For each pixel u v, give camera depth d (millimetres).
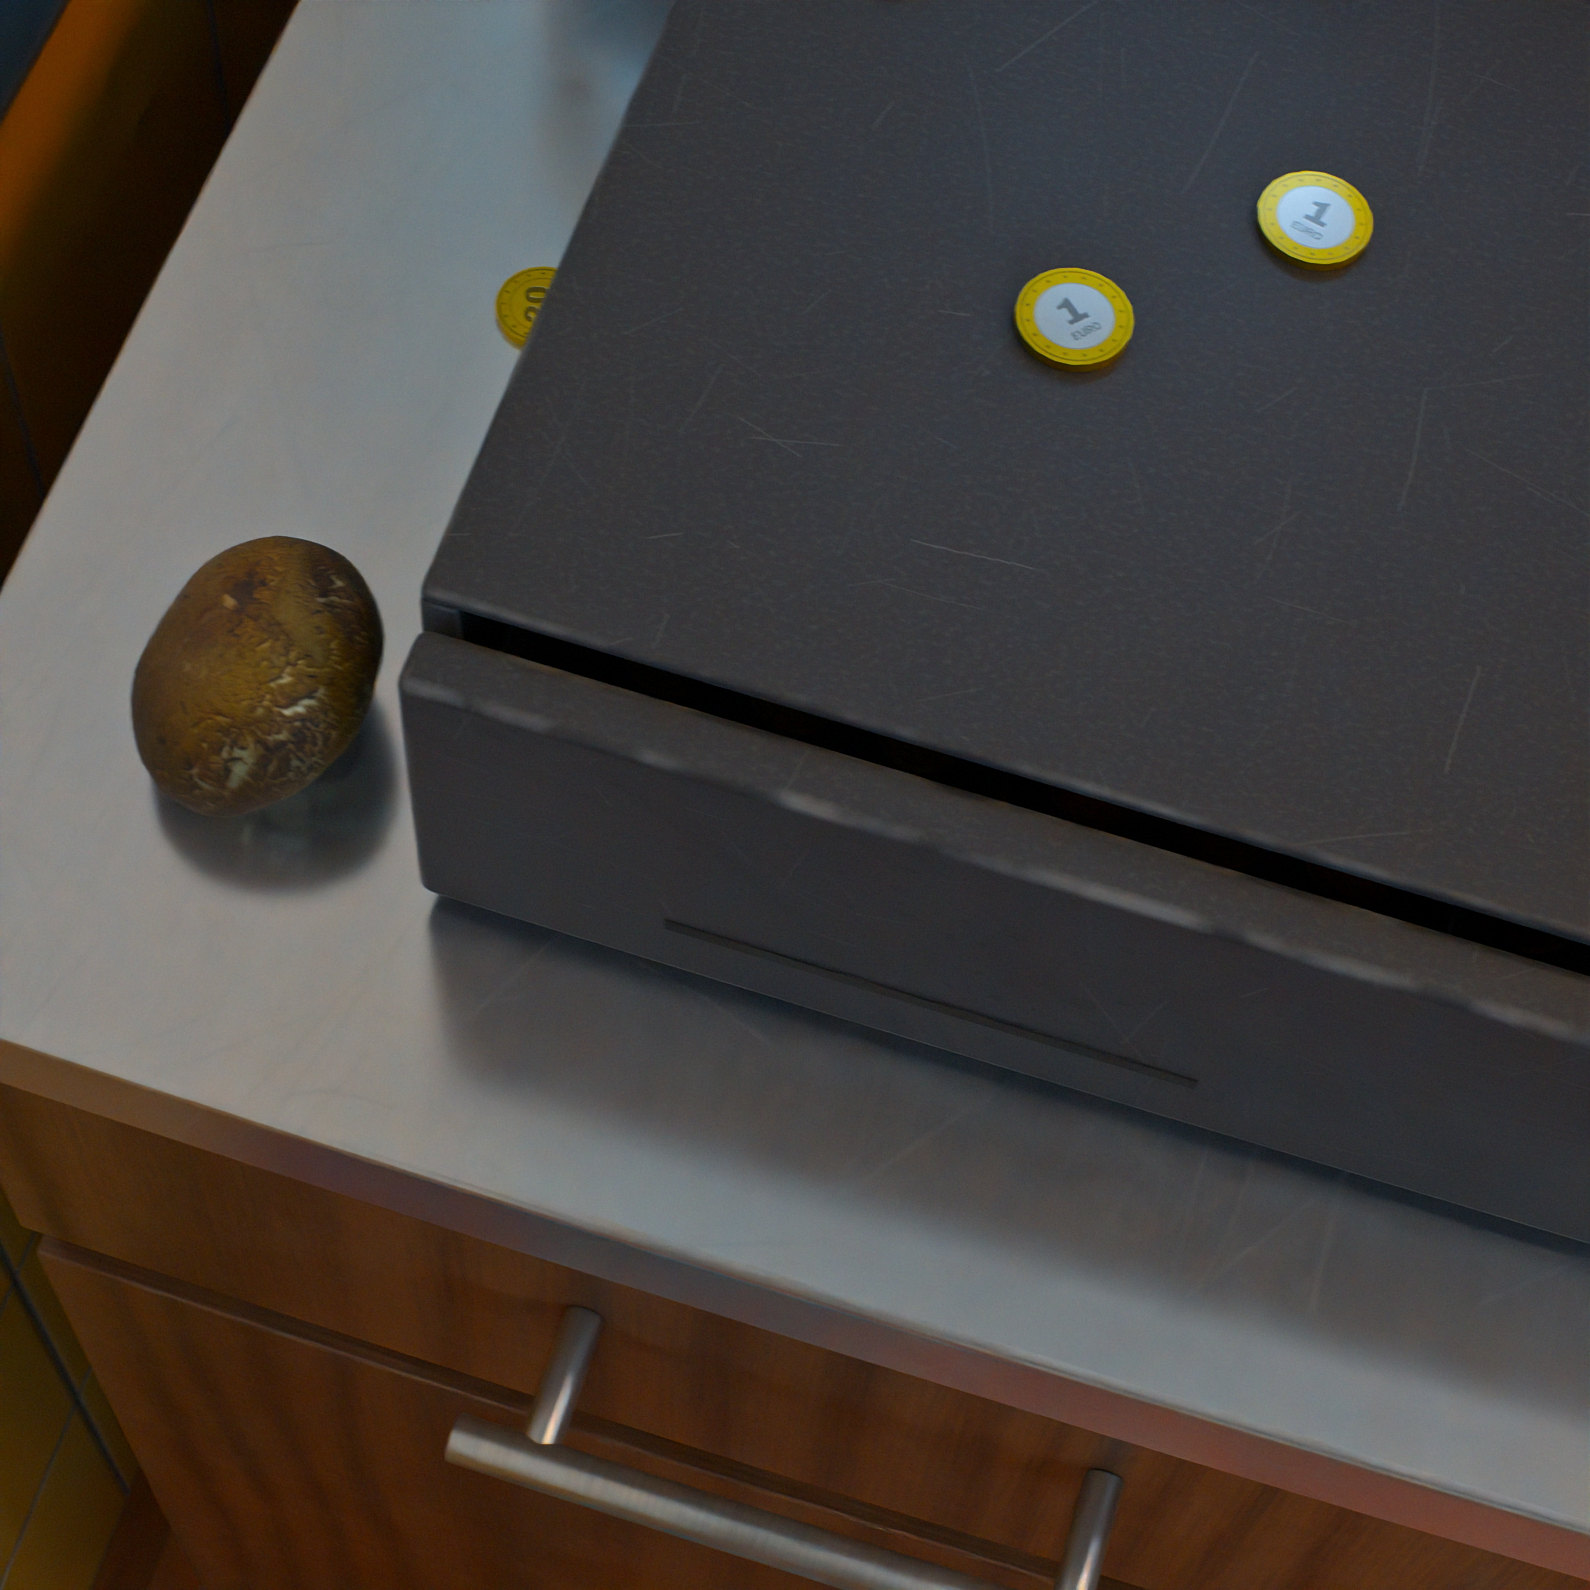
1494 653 582
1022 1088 645
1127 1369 618
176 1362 896
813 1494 825
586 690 575
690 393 599
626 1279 645
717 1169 633
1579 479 601
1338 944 559
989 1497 768
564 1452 718
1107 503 593
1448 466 601
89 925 650
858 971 617
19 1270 1148
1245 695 575
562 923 640
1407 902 649
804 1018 649
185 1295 841
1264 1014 581
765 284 612
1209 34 649
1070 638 578
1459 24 654
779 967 627
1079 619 580
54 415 936
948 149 630
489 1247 719
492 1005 647
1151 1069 614
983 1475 754
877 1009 630
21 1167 780
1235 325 614
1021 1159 637
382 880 659
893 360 605
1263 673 577
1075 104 638
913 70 640
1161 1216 633
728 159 626
